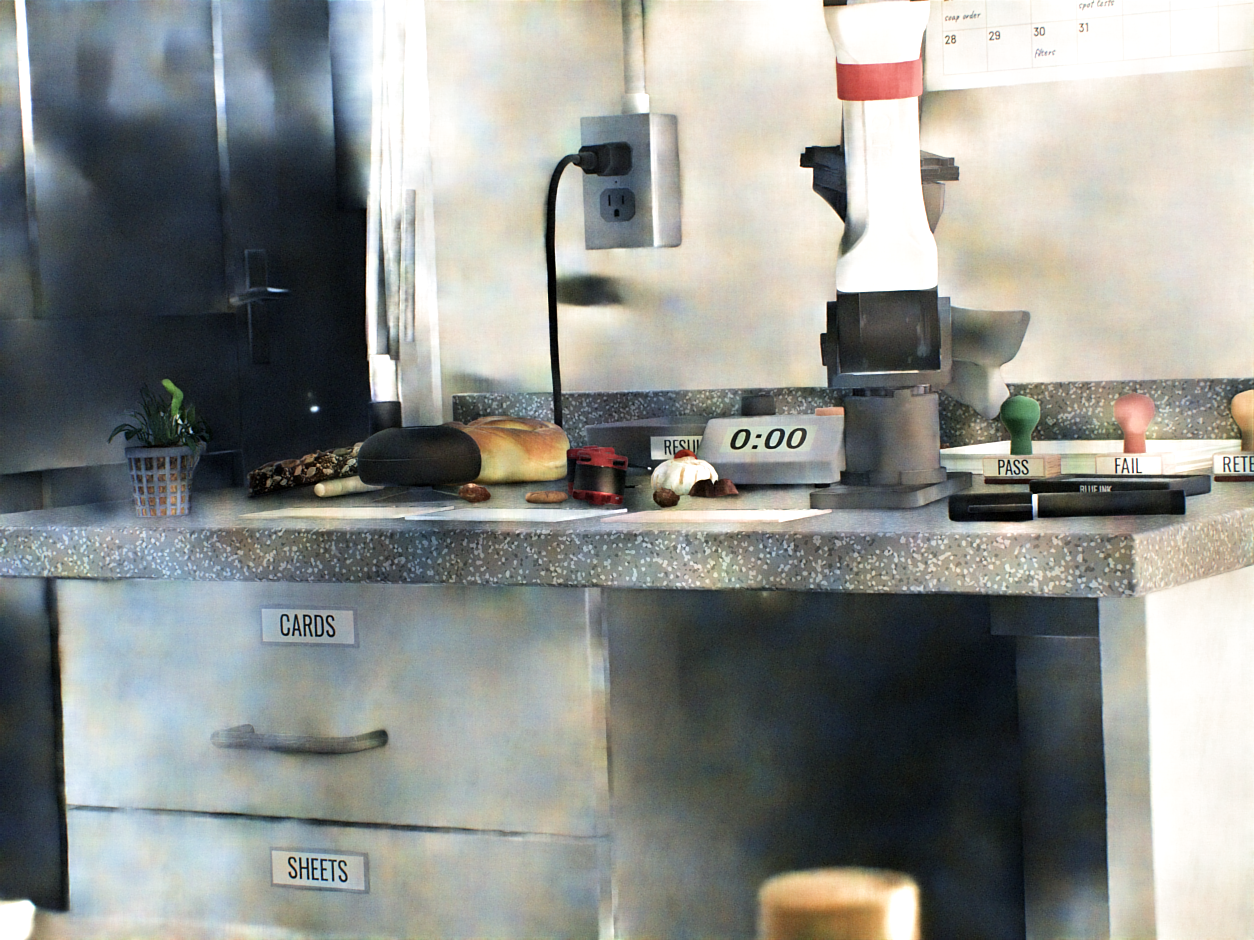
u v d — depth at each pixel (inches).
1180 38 96.00
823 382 103.19
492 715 78.88
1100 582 68.50
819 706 87.83
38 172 145.56
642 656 79.35
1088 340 98.31
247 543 80.50
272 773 82.60
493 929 79.34
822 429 87.95
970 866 96.56
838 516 76.48
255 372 159.98
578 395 107.18
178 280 155.40
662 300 106.11
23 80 145.23
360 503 88.52
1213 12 95.42
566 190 107.75
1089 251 98.08
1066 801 99.85
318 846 82.00
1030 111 98.76
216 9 157.76
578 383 108.07
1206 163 95.95
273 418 161.31
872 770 90.72
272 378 161.25
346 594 80.95
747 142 104.00
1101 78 97.48
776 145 103.45
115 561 82.78
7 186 144.49
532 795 78.44
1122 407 84.54
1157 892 70.12
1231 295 95.84
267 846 82.86
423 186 110.14
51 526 83.97
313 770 81.90
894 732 91.99
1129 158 97.20
